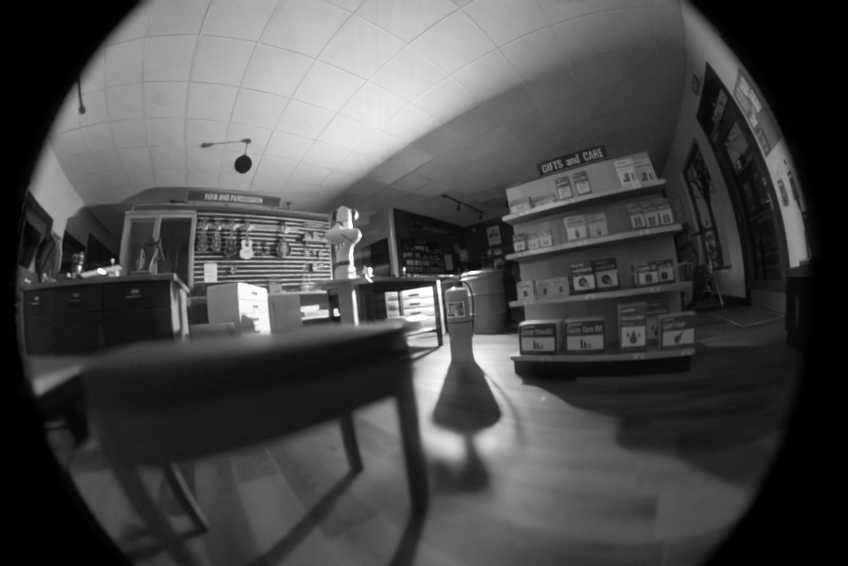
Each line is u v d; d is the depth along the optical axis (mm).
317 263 4135
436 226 6949
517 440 726
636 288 990
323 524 398
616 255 1214
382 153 3451
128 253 1784
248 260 3259
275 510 415
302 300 3868
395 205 5673
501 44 1458
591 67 1452
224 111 1724
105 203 1719
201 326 1146
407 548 334
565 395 983
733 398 284
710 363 609
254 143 2498
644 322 897
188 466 477
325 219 4329
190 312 2229
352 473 637
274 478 562
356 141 3041
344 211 1765
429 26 1294
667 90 1178
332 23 1125
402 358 478
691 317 692
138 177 1854
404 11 1109
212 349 255
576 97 2028
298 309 3347
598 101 1980
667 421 468
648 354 857
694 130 1253
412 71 1879
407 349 495
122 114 720
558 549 242
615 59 1178
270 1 671
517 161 3872
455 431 875
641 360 905
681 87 955
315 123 2481
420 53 1630
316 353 344
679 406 498
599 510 298
